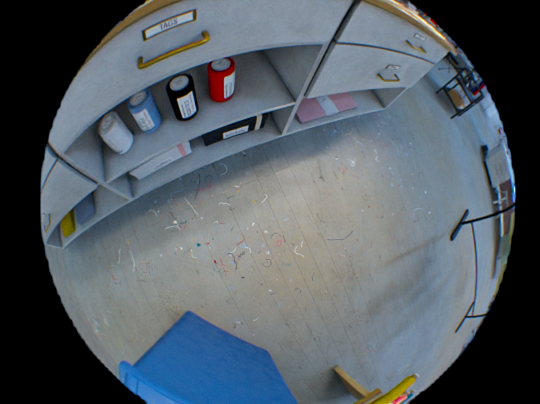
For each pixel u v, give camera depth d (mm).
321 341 918
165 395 178
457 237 1240
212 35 270
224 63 511
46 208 260
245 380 458
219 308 873
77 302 631
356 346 939
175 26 202
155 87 623
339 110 1026
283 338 892
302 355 885
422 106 1433
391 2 195
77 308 612
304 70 565
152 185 806
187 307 843
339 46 425
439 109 1525
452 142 1458
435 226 1191
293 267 971
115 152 553
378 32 370
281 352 873
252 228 972
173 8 154
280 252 974
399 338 989
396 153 1221
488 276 1383
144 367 240
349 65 534
